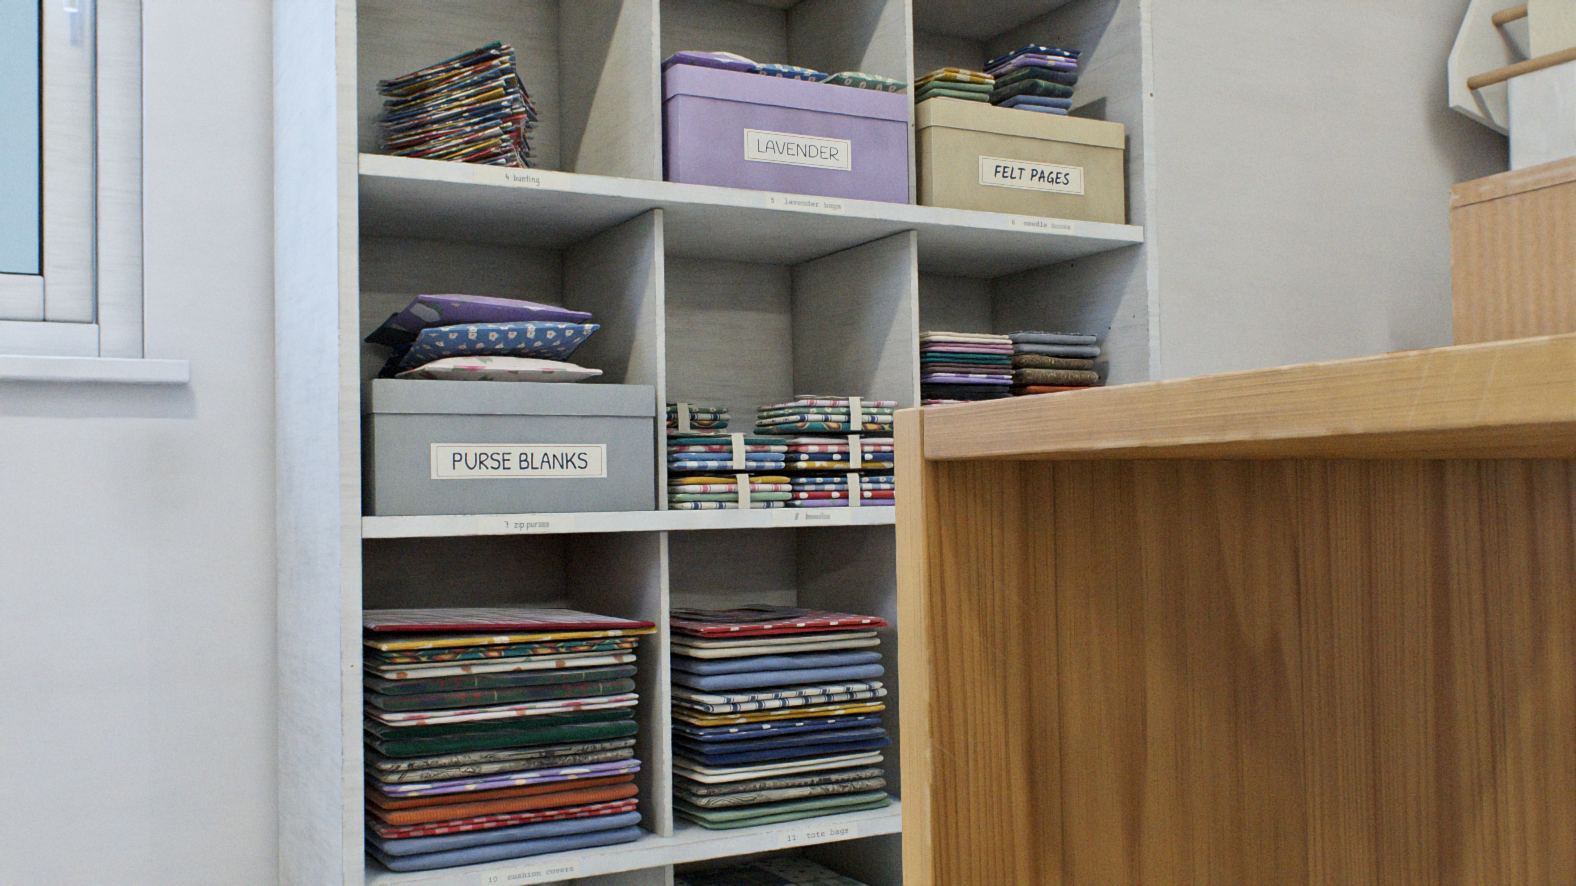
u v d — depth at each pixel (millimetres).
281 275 1634
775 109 1629
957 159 1742
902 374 1741
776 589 1952
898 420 561
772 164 1625
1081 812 576
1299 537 636
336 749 1388
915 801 551
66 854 1574
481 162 1539
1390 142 2586
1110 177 1850
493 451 1465
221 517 1659
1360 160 2549
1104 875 580
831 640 1675
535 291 1810
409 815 1428
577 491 1505
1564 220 474
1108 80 1912
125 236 1651
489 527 1445
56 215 1639
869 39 1804
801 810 1637
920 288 2076
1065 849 571
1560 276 476
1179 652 602
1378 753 654
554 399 1495
